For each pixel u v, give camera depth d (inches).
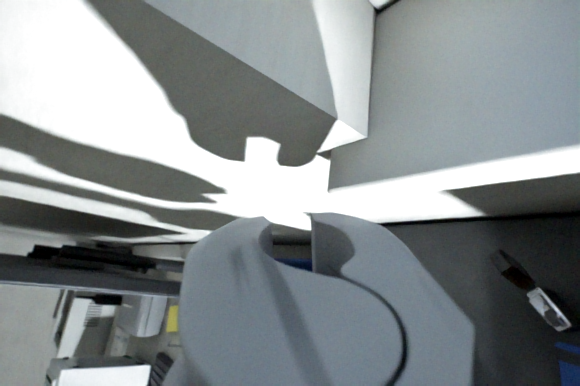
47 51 5.65
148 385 39.68
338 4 7.22
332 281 3.36
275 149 8.58
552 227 10.46
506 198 10.00
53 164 12.83
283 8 6.04
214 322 2.82
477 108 5.55
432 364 2.29
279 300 3.09
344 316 2.82
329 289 3.22
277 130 7.49
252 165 10.02
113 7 4.48
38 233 64.47
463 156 5.50
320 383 2.18
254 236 4.66
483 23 5.91
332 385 2.16
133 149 9.97
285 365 2.34
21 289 69.14
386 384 2.17
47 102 7.58
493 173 5.39
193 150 9.41
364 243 4.18
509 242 11.24
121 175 13.15
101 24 4.84
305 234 22.09
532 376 9.81
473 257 11.97
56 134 9.55
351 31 7.42
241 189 12.91
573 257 9.87
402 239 14.36
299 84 6.05
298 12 6.30
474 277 11.76
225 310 2.98
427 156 6.01
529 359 9.97
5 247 68.35
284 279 3.44
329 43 6.82
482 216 12.27
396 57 7.31
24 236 70.60
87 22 4.83
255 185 12.11
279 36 5.88
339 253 4.93
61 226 41.16
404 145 6.47
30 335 69.12
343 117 6.80
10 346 66.86
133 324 41.21
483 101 5.50
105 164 11.92
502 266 8.86
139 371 39.26
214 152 9.36
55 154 11.50
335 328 2.68
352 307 2.94
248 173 10.83
